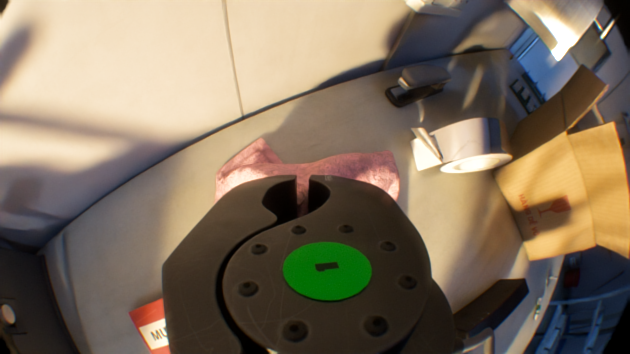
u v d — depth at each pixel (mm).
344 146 264
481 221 256
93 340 121
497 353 176
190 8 107
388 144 275
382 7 196
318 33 201
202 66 164
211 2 113
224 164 236
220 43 153
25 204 89
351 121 279
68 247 159
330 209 67
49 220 141
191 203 215
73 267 152
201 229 53
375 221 59
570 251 144
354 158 207
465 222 252
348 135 270
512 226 263
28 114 56
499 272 231
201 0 106
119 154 179
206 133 254
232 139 248
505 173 262
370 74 341
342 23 201
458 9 187
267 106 279
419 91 314
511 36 510
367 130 277
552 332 393
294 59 223
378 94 305
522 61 1062
